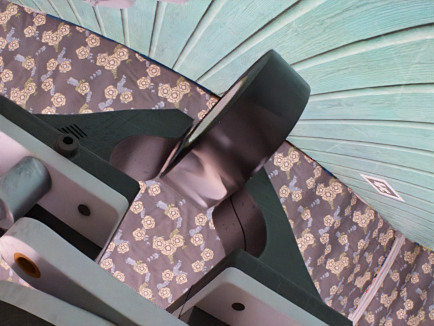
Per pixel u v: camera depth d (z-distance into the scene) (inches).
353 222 27.77
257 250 3.68
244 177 3.82
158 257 26.97
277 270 3.31
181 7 11.28
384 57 6.44
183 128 4.52
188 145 4.68
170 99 23.96
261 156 3.67
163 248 26.83
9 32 21.33
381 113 9.72
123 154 4.00
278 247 3.61
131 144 3.94
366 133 12.59
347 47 7.43
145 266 27.21
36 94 22.93
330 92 11.36
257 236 3.90
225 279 2.45
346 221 27.73
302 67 10.88
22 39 21.93
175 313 3.12
